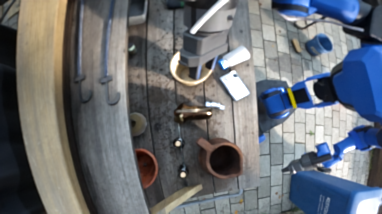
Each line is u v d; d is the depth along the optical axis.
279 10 0.169
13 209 0.287
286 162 1.710
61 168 0.139
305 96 0.669
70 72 0.122
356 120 1.762
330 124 1.666
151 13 0.215
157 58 0.332
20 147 0.284
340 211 1.150
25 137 0.081
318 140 1.717
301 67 1.226
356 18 0.144
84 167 0.237
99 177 0.262
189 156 0.547
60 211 0.161
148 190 0.544
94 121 0.206
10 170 0.234
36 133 0.092
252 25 0.867
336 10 0.141
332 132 1.727
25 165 0.336
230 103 0.504
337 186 1.181
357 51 0.242
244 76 0.464
